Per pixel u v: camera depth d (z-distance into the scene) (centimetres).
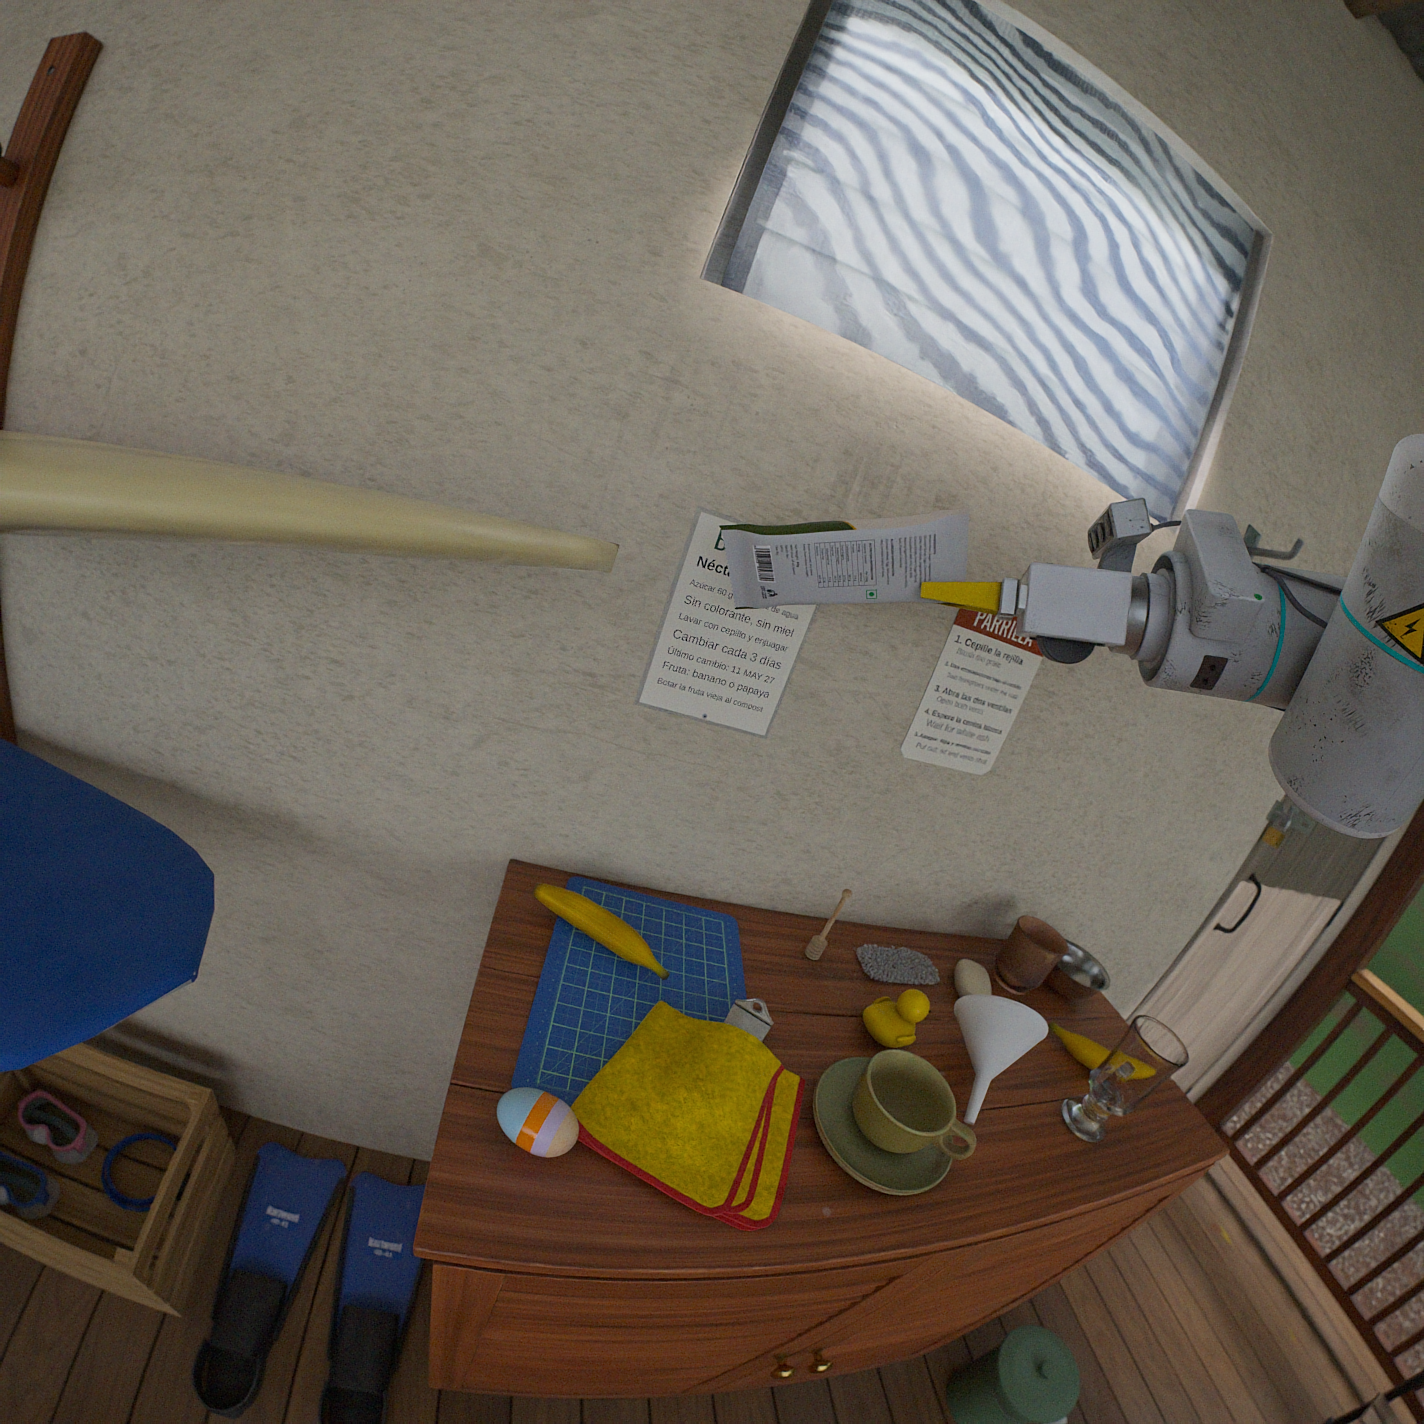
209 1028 72.7
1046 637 35.6
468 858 65.3
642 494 52.8
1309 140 39.8
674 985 55.3
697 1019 50.1
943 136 47.0
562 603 55.7
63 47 19.4
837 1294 37.8
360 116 35.0
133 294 36.7
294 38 29.7
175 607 49.5
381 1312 60.3
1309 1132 145.8
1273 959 111.5
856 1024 57.7
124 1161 60.3
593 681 59.1
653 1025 48.2
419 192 39.2
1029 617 34.2
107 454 10.7
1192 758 75.9
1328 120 37.9
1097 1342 76.0
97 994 25.9
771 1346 45.7
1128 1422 55.6
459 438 48.5
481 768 61.2
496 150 38.7
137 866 38.6
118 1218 51.4
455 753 60.1
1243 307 51.4
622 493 52.5
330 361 43.8
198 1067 76.5
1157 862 83.8
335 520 12.4
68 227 31.4
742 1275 31.1
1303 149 40.5
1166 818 79.9
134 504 9.1
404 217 39.9
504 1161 33.2
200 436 43.9
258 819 59.9
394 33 31.8
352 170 37.1
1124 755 73.1
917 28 41.5
